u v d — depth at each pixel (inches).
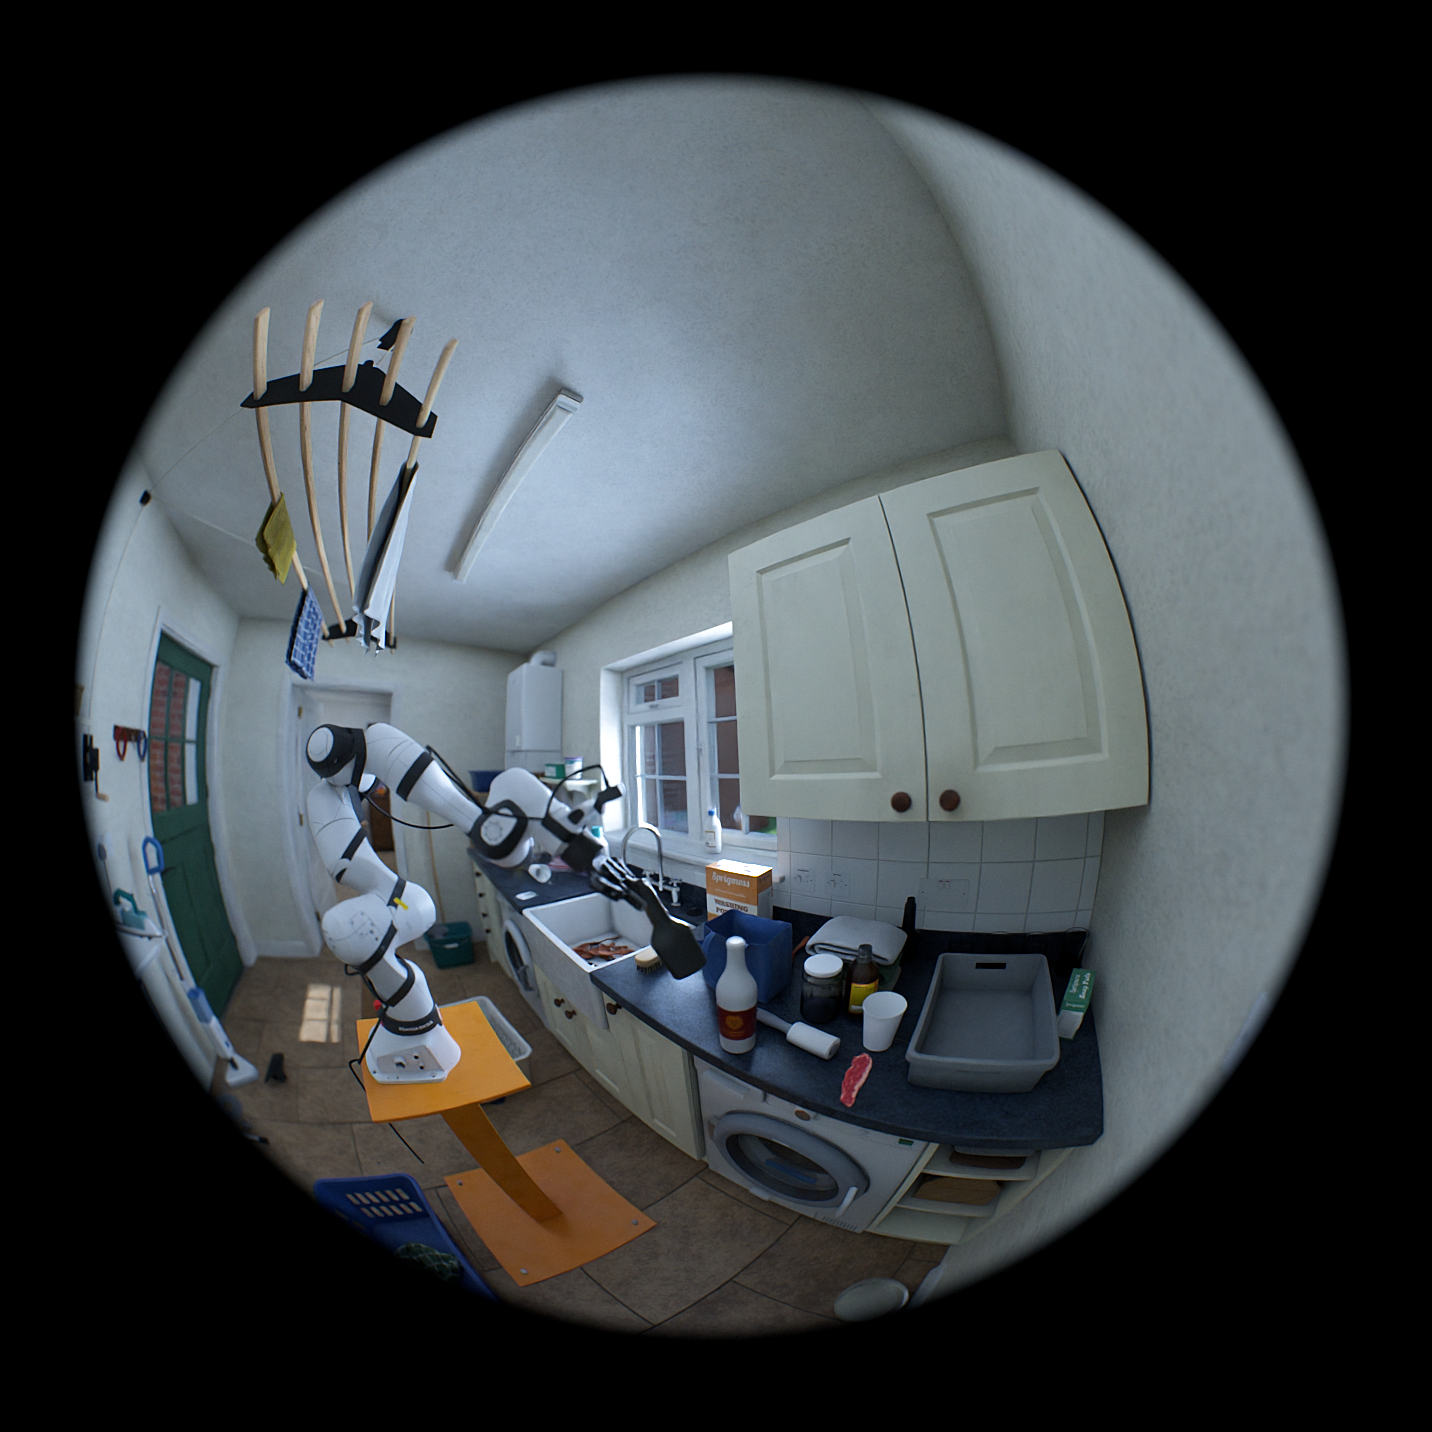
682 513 49.23
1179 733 8.41
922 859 32.66
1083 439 10.93
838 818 27.83
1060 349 6.97
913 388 24.01
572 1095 34.10
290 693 53.01
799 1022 21.67
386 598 23.92
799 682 31.36
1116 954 11.00
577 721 83.83
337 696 146.69
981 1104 8.65
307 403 7.84
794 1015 24.59
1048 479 16.21
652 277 14.10
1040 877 23.57
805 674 31.01
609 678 79.49
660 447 35.43
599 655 78.91
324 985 34.11
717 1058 19.66
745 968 22.29
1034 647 18.42
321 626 39.71
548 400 25.79
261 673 44.79
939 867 31.26
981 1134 6.22
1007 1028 14.49
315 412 12.95
